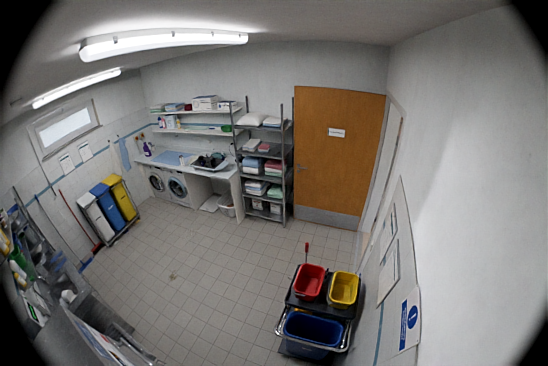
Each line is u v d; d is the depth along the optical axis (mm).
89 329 631
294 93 2326
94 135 2558
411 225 803
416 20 549
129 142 3315
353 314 1262
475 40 306
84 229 2565
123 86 2855
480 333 201
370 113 2147
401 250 838
